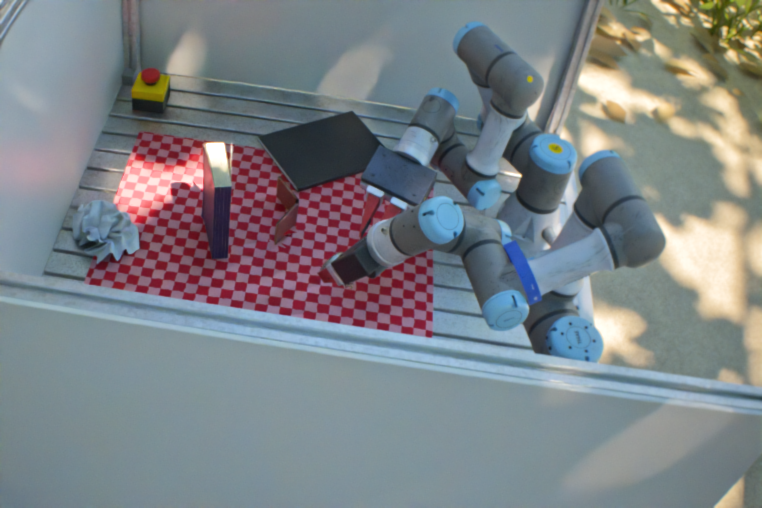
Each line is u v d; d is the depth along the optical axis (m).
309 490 0.971
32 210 1.471
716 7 3.916
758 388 0.769
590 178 1.199
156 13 1.860
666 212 2.877
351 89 1.930
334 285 1.597
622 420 0.787
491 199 1.529
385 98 1.932
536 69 1.796
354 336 0.796
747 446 0.790
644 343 2.498
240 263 1.621
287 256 1.636
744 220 2.885
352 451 0.895
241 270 1.610
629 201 1.138
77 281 1.578
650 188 2.952
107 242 1.628
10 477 1.078
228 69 1.945
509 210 1.653
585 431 0.809
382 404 0.825
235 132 1.865
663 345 2.495
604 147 3.080
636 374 0.777
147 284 1.580
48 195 1.548
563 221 1.717
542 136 1.564
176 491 1.024
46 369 0.875
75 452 0.995
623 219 1.130
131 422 0.923
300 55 1.885
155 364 0.836
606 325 2.537
